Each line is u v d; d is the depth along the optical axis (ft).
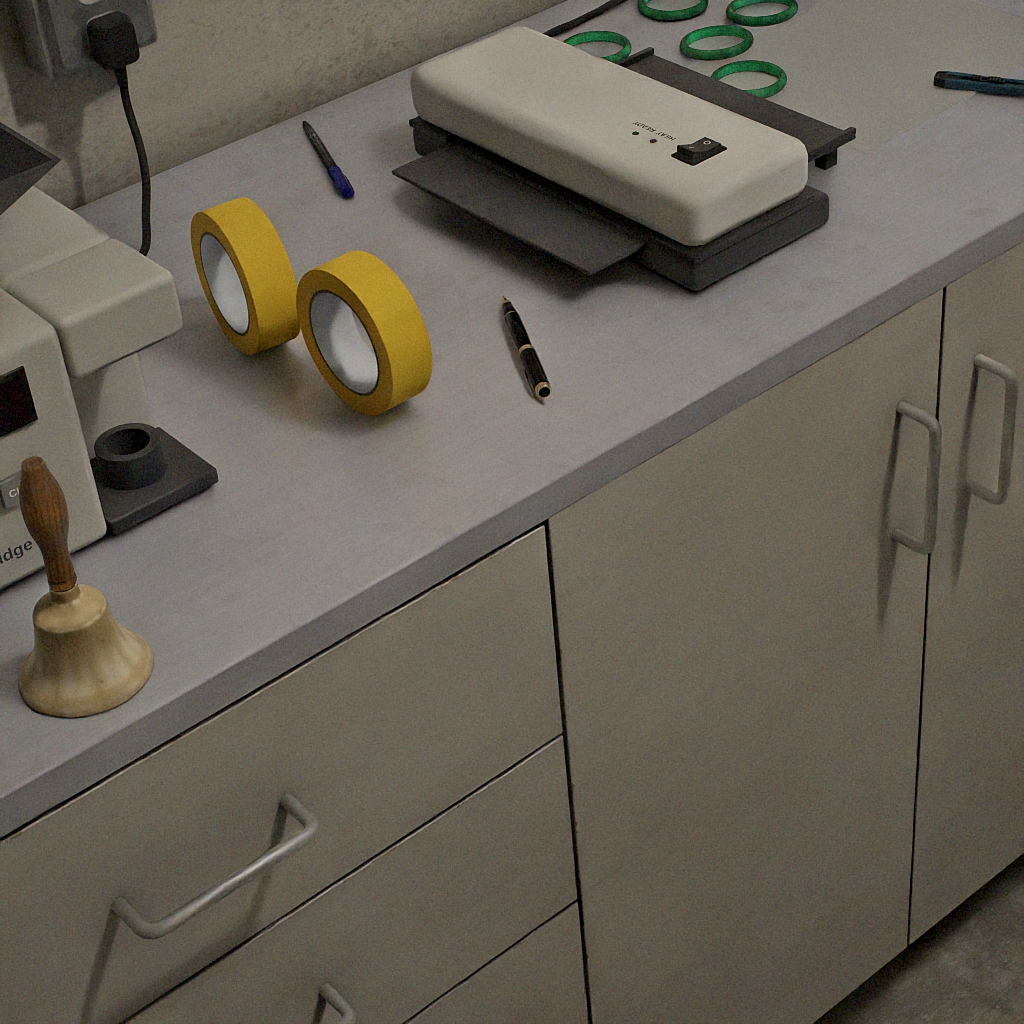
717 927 5.810
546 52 5.597
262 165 5.801
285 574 4.283
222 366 4.959
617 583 4.799
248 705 4.151
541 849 5.062
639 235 5.118
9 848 3.888
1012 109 5.708
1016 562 6.051
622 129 5.190
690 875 5.590
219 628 4.157
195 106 5.826
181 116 5.809
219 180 5.747
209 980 4.440
